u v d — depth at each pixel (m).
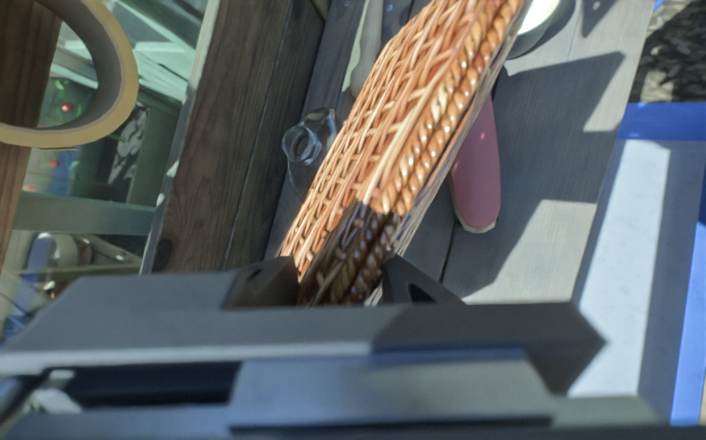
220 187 0.335
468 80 0.076
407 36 0.123
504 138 0.329
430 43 0.096
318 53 0.430
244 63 0.322
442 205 0.348
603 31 0.302
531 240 0.312
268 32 0.342
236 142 0.340
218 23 0.281
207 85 0.287
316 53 0.441
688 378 0.290
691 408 0.281
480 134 0.277
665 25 0.945
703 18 0.911
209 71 0.285
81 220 0.276
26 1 0.168
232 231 0.374
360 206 0.089
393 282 0.084
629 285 0.734
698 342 0.285
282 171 0.438
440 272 0.343
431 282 0.083
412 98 0.089
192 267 0.328
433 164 0.079
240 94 0.328
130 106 0.171
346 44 0.414
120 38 0.160
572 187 0.302
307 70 0.431
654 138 0.816
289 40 0.379
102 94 0.184
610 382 0.733
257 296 0.057
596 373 0.745
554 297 0.300
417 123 0.080
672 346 0.696
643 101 0.950
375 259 0.080
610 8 0.302
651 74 0.949
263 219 0.425
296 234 0.141
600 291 0.755
